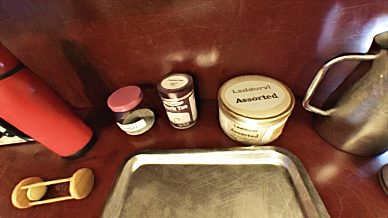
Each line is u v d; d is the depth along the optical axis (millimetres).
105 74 429
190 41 344
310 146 305
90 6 310
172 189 287
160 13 309
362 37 309
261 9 289
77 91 486
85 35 354
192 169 309
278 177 272
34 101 276
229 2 286
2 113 260
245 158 301
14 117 269
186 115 365
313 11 285
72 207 293
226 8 293
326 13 286
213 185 280
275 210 238
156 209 266
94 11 316
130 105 340
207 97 458
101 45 368
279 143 321
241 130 307
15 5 320
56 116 311
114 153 371
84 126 378
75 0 305
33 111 279
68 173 350
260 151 290
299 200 241
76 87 474
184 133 383
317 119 324
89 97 501
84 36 356
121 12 313
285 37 321
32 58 411
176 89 320
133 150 369
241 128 302
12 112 263
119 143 392
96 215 275
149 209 268
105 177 328
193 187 283
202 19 310
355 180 251
